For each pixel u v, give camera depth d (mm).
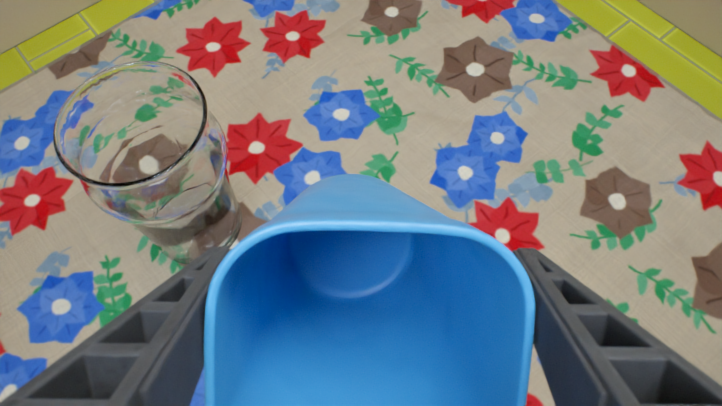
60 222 473
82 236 467
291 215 112
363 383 162
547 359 106
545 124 506
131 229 469
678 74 528
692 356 411
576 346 93
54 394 84
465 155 493
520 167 486
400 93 525
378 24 565
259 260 150
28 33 564
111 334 96
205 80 538
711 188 472
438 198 475
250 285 141
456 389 146
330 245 207
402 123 510
